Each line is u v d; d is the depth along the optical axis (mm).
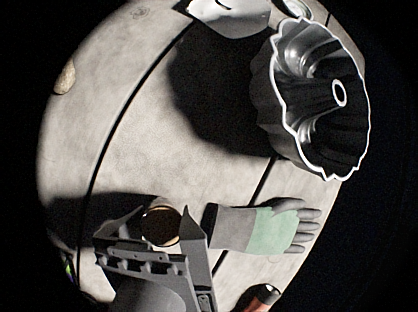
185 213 170
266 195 296
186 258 110
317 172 221
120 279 96
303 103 251
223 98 245
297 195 328
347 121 309
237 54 243
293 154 206
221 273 282
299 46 262
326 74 302
